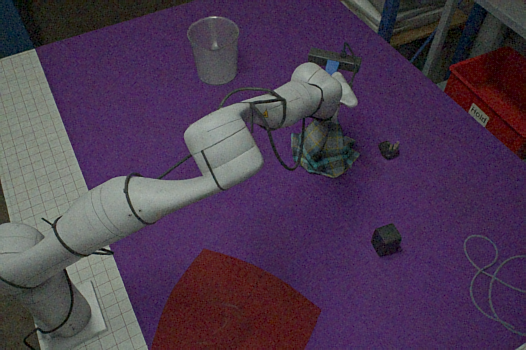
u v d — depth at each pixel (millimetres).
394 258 1110
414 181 1250
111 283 1077
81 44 1628
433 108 1420
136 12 2961
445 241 1137
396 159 1298
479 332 1001
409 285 1068
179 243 1140
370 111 1415
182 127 1379
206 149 644
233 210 1198
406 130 1365
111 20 2910
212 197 1223
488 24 1908
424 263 1102
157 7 2994
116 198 684
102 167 1288
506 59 1805
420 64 2391
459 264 1099
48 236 713
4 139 1356
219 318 1012
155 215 691
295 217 1183
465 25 1950
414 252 1120
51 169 1286
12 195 1233
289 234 1153
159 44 1625
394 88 1477
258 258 1113
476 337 994
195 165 1290
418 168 1278
